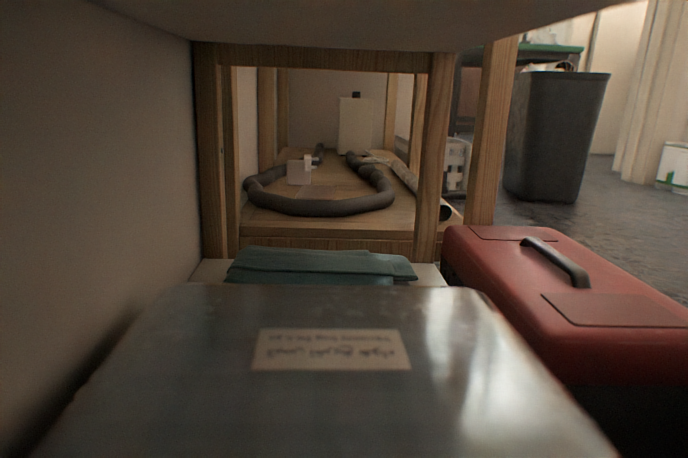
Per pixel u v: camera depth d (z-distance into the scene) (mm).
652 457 496
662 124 2227
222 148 732
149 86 521
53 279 342
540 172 1771
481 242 717
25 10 302
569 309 495
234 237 838
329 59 691
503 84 775
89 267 395
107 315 431
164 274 588
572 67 1736
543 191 1796
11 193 293
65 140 353
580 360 452
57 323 349
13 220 295
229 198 816
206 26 499
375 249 868
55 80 338
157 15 433
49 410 341
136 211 493
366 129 1776
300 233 861
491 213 843
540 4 313
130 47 467
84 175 383
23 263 307
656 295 545
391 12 367
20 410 307
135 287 496
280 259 671
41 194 324
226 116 774
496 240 730
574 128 1706
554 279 581
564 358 451
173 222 619
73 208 367
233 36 587
